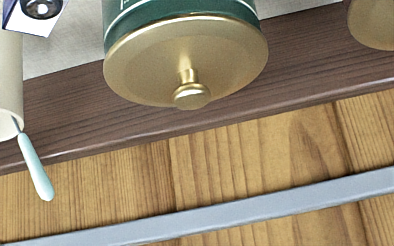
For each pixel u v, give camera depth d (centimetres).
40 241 44.0
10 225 46.7
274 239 41.2
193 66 34.4
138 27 31.1
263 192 42.9
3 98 37.8
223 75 36.1
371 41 35.0
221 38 32.2
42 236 45.6
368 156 42.1
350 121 43.6
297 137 44.1
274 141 44.4
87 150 45.8
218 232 42.4
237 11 32.4
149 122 45.2
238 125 45.6
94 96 47.4
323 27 45.1
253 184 43.3
